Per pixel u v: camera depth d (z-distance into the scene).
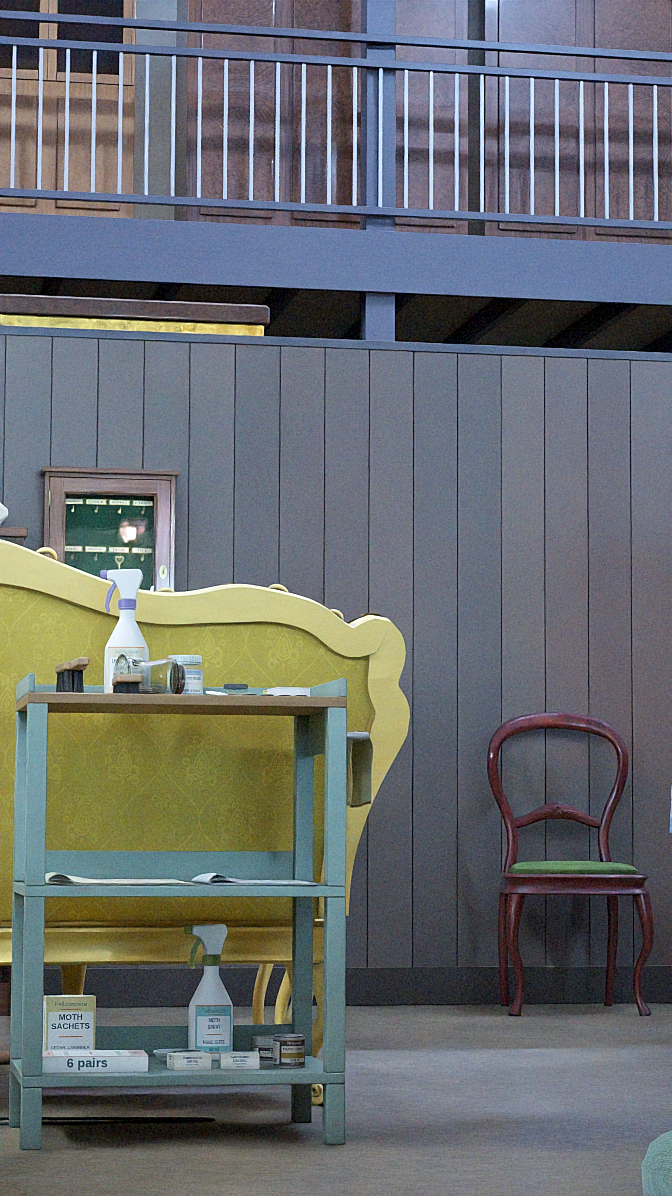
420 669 8.338
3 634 5.042
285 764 5.210
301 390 8.350
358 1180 4.135
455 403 8.443
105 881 4.667
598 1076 5.896
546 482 8.477
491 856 8.326
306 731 5.006
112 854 4.936
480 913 8.301
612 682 8.456
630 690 8.465
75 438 8.197
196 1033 4.833
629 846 8.415
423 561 8.374
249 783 5.199
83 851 4.926
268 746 5.195
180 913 5.221
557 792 8.386
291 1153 4.473
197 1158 4.399
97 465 8.203
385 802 8.276
